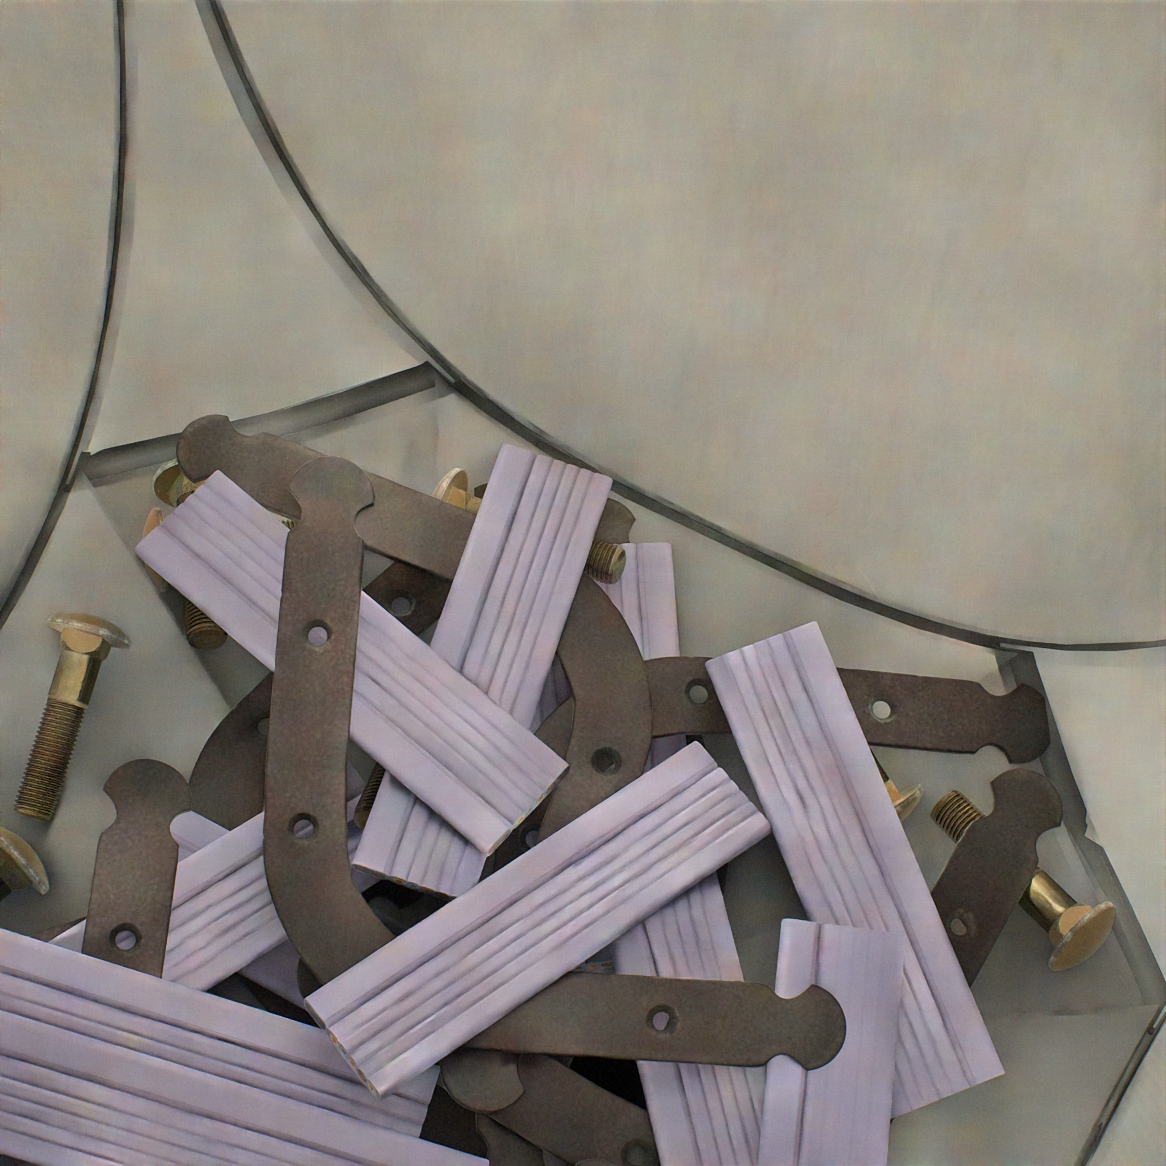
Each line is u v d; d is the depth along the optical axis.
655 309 0.748
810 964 0.734
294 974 0.748
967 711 0.785
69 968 0.704
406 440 0.821
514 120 0.713
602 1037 0.724
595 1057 0.724
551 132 0.709
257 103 0.768
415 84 0.723
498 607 0.768
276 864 0.735
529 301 0.775
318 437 0.820
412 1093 0.722
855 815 0.751
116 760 0.787
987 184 0.640
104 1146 0.696
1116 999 0.761
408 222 0.775
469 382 0.825
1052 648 0.789
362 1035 0.707
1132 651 0.773
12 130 0.702
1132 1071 0.754
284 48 0.741
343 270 0.809
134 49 0.745
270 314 0.810
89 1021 0.705
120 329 0.801
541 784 0.740
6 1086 0.692
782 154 0.668
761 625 0.810
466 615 0.766
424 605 0.801
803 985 0.732
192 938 0.735
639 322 0.757
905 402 0.728
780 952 0.736
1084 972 0.764
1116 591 0.756
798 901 0.777
